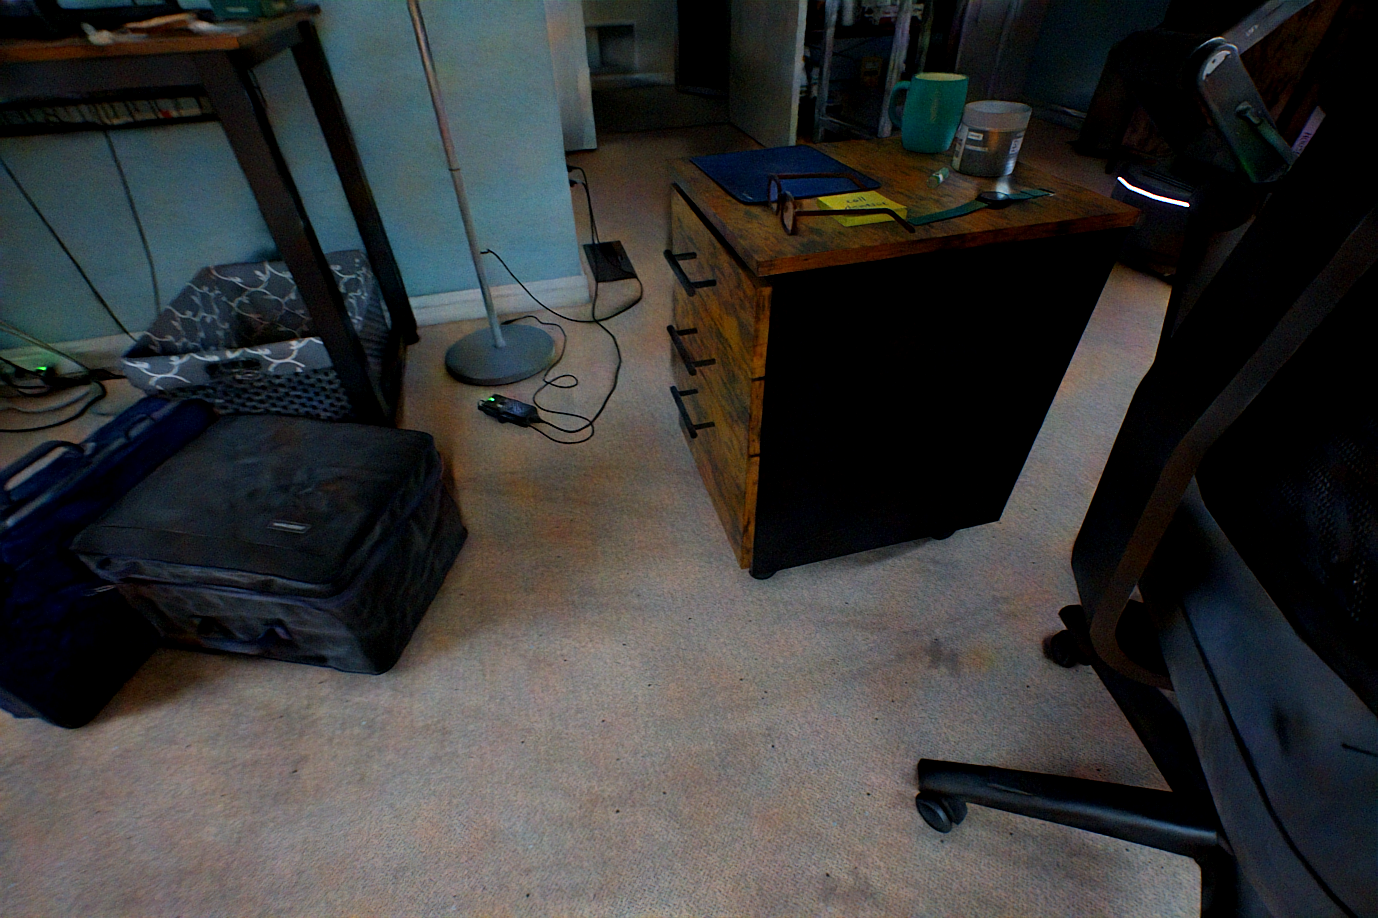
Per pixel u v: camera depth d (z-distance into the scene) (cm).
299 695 90.5
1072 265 73.8
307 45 124.3
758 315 67.3
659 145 327.2
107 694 90.1
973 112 78.6
